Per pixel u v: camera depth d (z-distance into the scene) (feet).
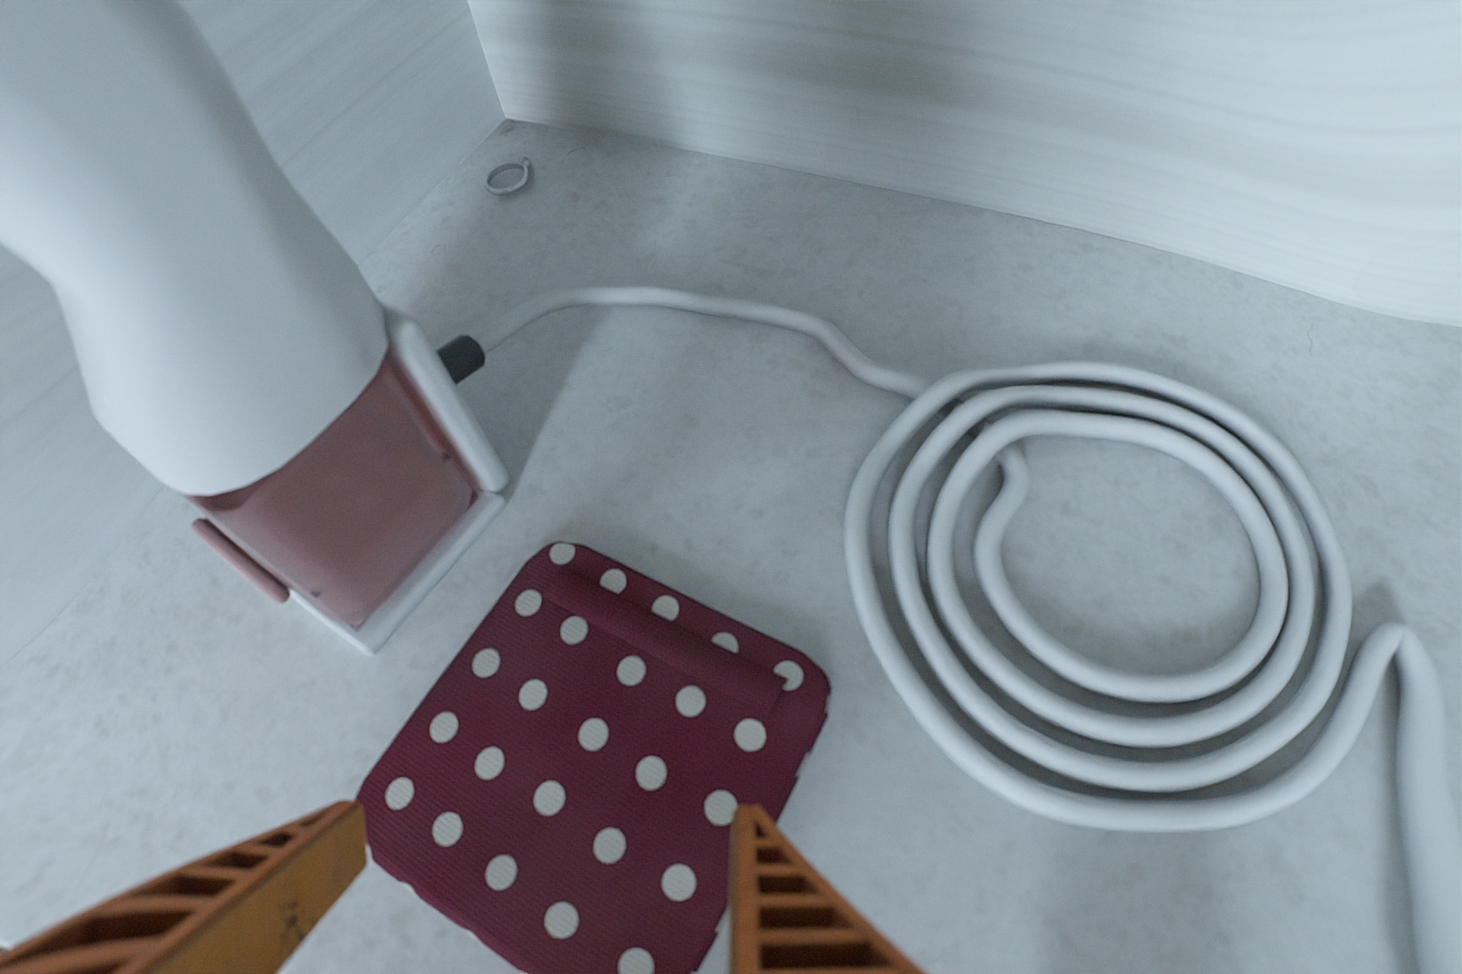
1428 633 0.641
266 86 0.819
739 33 0.935
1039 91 0.837
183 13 0.422
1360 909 0.538
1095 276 0.907
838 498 0.774
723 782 0.616
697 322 0.925
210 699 0.715
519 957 0.558
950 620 0.673
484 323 0.957
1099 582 0.701
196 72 0.424
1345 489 0.726
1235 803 0.566
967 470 0.741
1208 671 0.626
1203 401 0.772
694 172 1.083
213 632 0.755
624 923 0.568
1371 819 0.567
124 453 0.807
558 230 1.042
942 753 0.634
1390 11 0.654
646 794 0.617
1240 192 0.817
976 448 0.744
